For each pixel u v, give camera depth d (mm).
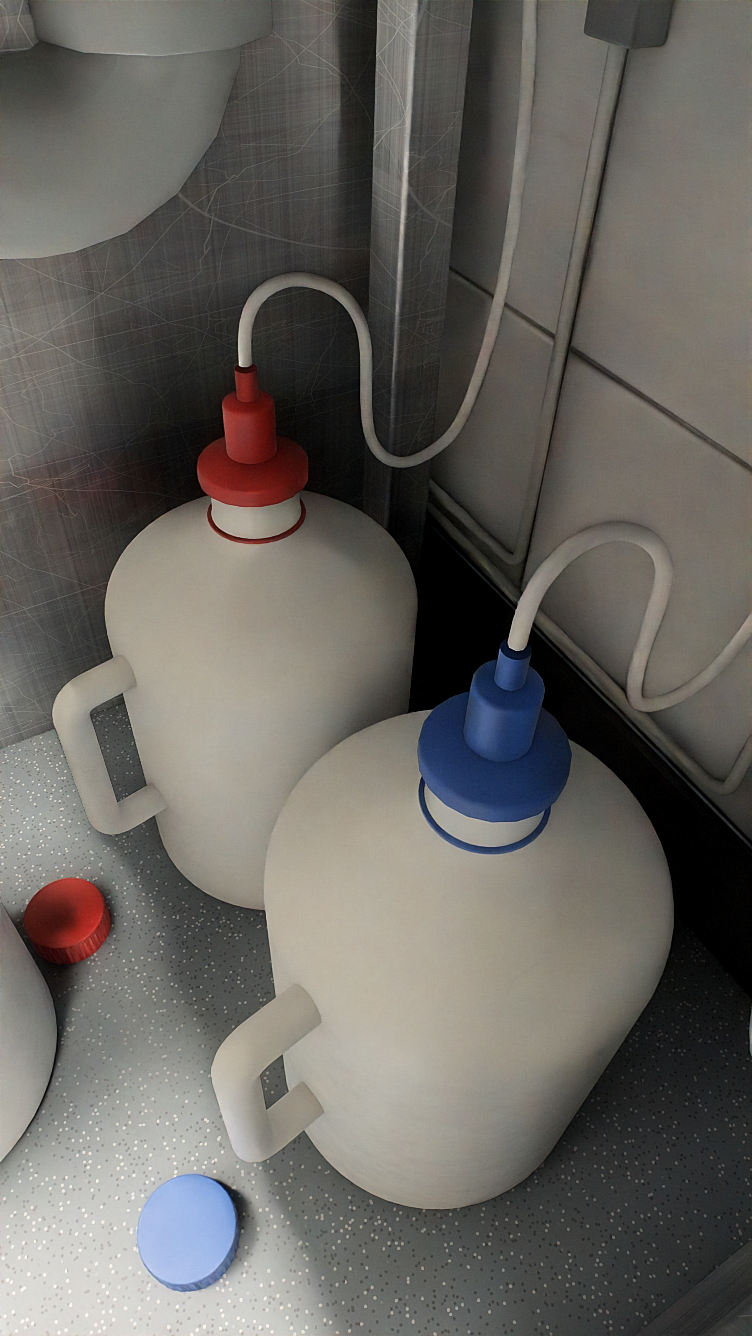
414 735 378
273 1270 441
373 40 466
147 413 544
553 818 332
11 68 174
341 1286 437
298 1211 459
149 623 436
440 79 441
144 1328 422
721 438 423
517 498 590
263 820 496
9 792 636
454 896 315
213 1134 484
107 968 548
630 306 443
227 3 170
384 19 433
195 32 171
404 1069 316
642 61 385
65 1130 483
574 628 586
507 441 577
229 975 548
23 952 473
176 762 477
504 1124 351
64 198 184
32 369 489
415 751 363
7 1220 451
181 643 427
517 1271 444
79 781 469
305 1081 409
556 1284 440
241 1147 370
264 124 467
